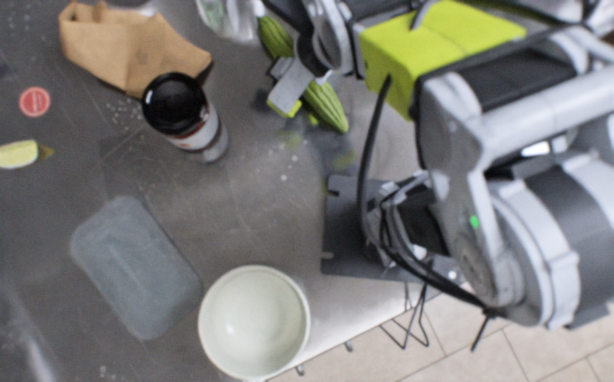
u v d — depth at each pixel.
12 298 0.533
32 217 0.544
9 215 0.544
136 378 0.524
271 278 0.511
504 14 0.580
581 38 0.189
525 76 0.190
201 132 0.499
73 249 0.540
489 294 0.207
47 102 0.561
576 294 0.185
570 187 0.189
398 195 0.366
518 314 0.213
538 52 0.202
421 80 0.193
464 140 0.176
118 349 0.527
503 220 0.190
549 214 0.185
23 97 0.561
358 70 0.318
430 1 0.268
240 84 0.566
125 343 0.528
